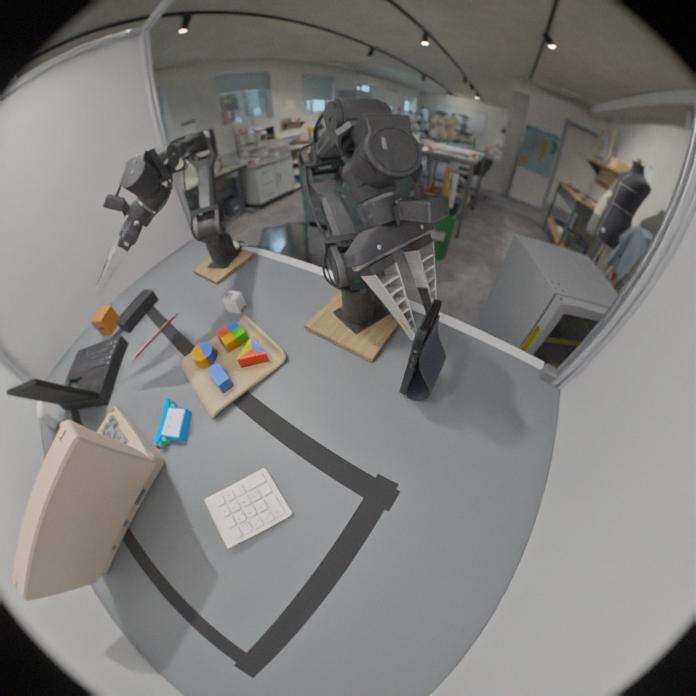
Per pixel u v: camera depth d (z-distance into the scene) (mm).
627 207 909
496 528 273
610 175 1448
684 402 88
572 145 2306
